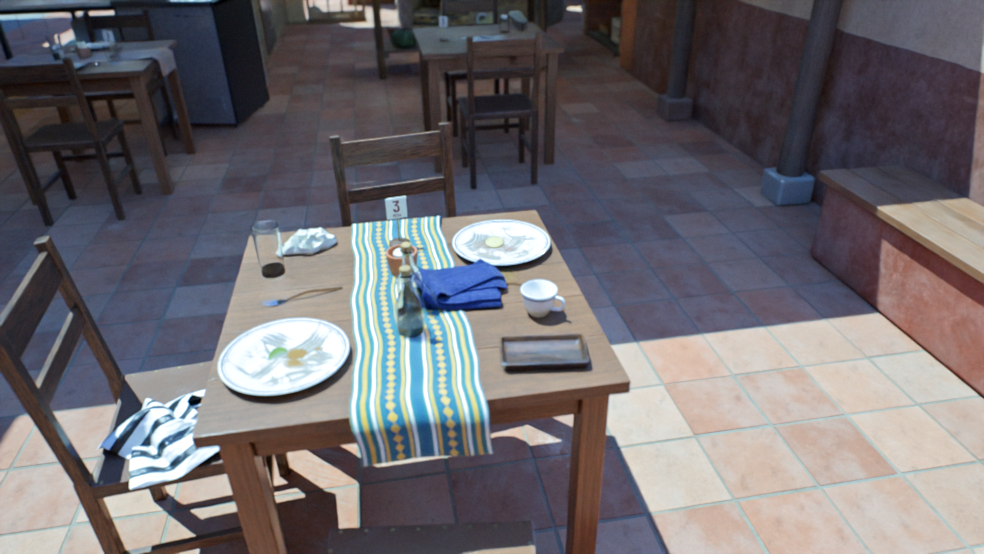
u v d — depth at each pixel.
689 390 2.511
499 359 1.449
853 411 2.399
